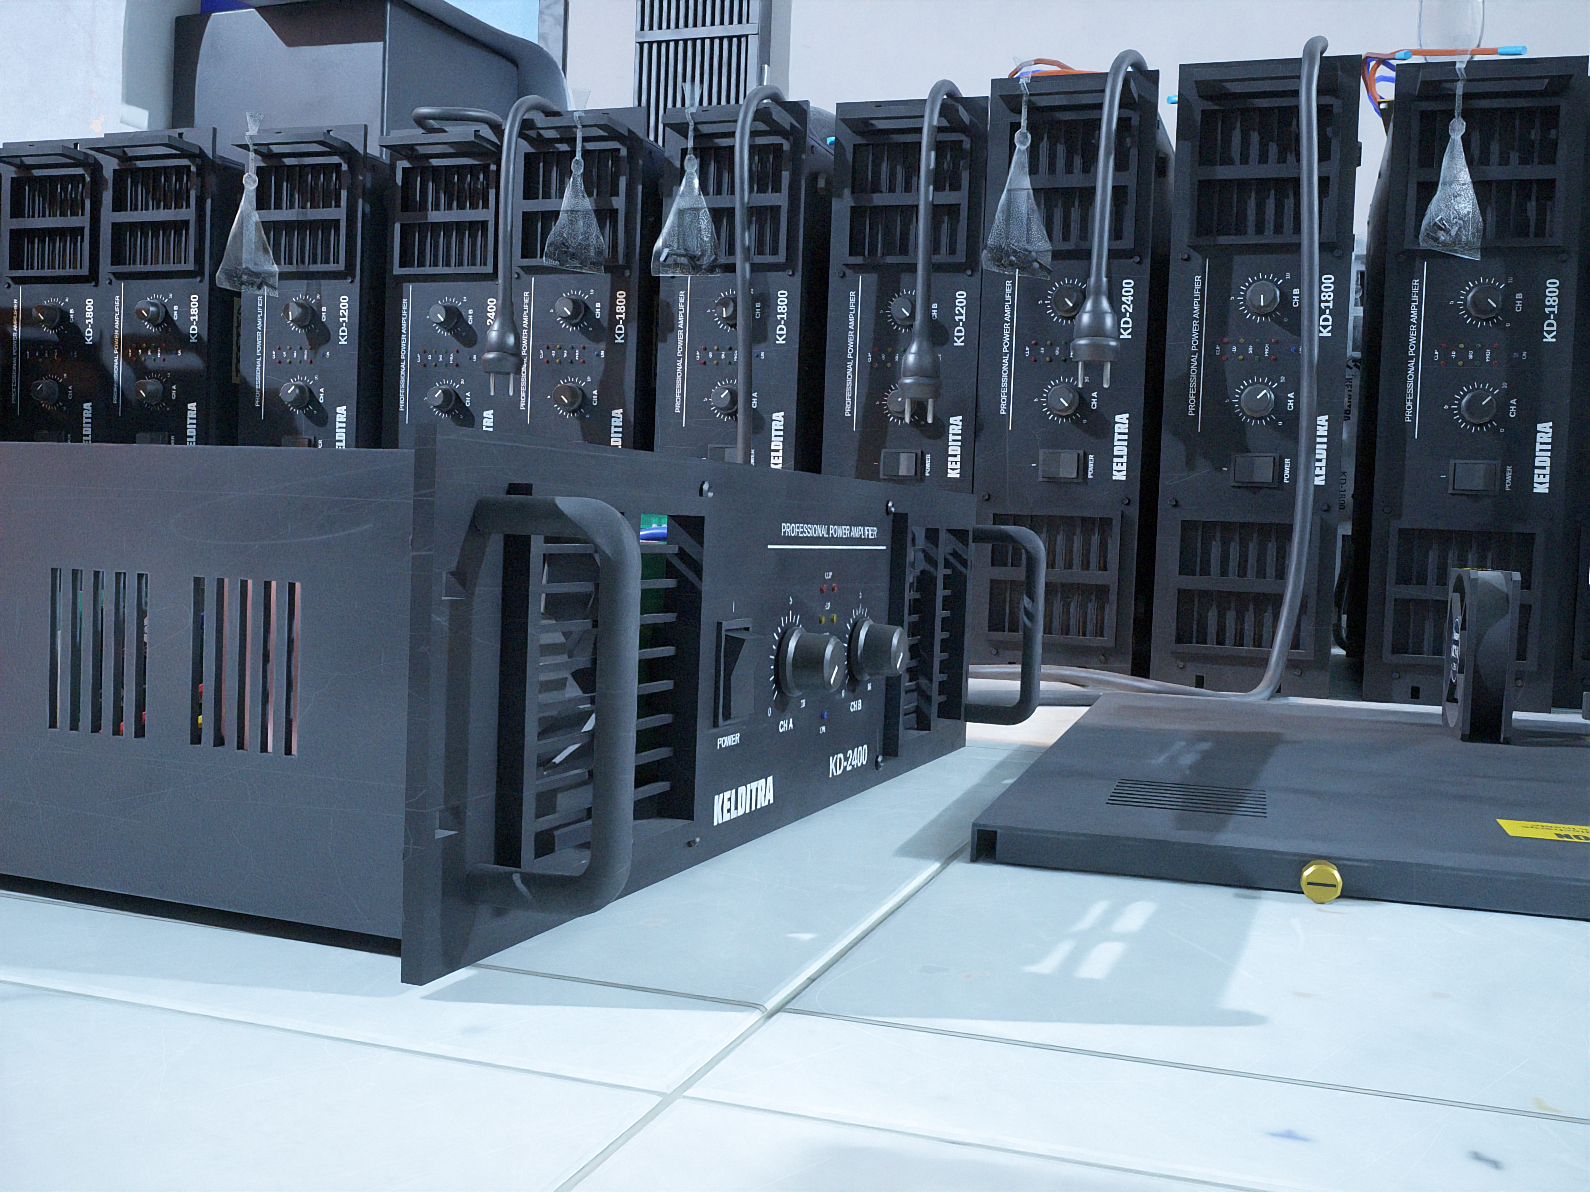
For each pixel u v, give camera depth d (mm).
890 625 670
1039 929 475
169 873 442
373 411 1572
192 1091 316
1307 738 858
